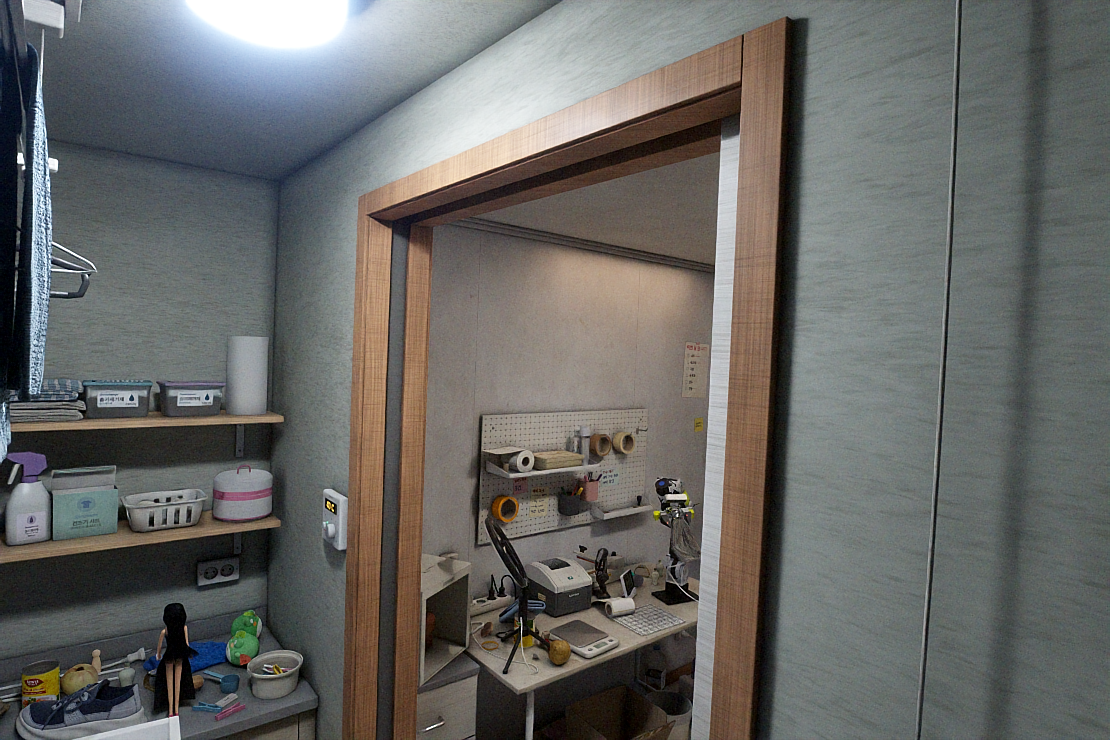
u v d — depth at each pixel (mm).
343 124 1426
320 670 1609
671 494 2472
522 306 2615
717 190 1863
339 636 1507
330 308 1586
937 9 503
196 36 1023
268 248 1966
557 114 869
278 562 1911
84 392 1678
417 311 1480
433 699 1934
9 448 1580
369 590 1433
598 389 2919
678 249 2934
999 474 466
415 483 1497
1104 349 419
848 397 558
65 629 1670
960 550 485
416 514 1502
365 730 1441
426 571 2055
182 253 1814
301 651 1731
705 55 673
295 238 1827
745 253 631
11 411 1443
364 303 1399
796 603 592
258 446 1974
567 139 851
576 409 2836
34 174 548
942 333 478
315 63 1113
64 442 1654
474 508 2509
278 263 1959
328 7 810
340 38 1017
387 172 1332
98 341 1693
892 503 526
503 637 2214
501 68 1000
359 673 1426
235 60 1110
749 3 643
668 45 728
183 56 1099
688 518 2437
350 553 1429
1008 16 464
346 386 1492
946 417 495
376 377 1422
